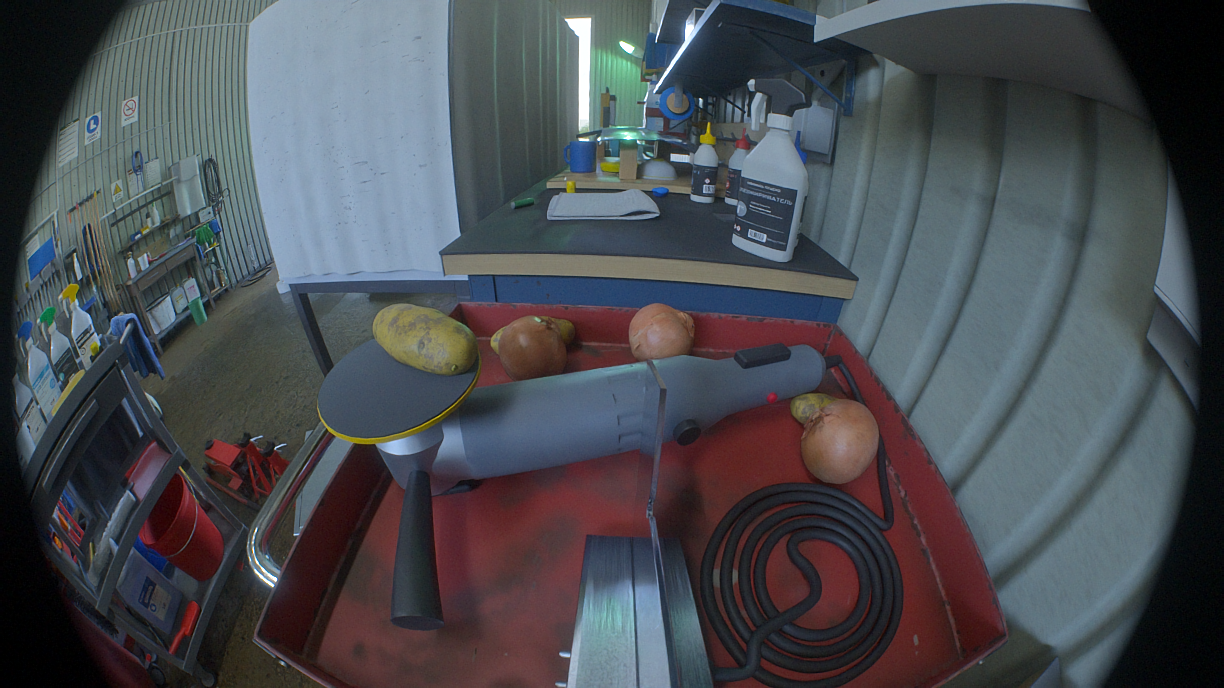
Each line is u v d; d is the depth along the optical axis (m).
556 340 0.362
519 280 0.503
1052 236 0.119
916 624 0.156
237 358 1.715
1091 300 0.085
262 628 0.108
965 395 0.237
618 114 6.092
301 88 0.584
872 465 0.293
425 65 0.581
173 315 1.841
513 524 0.255
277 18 0.423
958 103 0.189
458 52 0.592
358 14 0.480
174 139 1.386
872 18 0.149
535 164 1.285
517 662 0.169
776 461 0.307
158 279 1.552
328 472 0.801
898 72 0.265
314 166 0.717
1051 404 0.128
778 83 0.345
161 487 0.393
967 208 0.220
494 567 0.224
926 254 0.295
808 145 0.482
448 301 2.336
